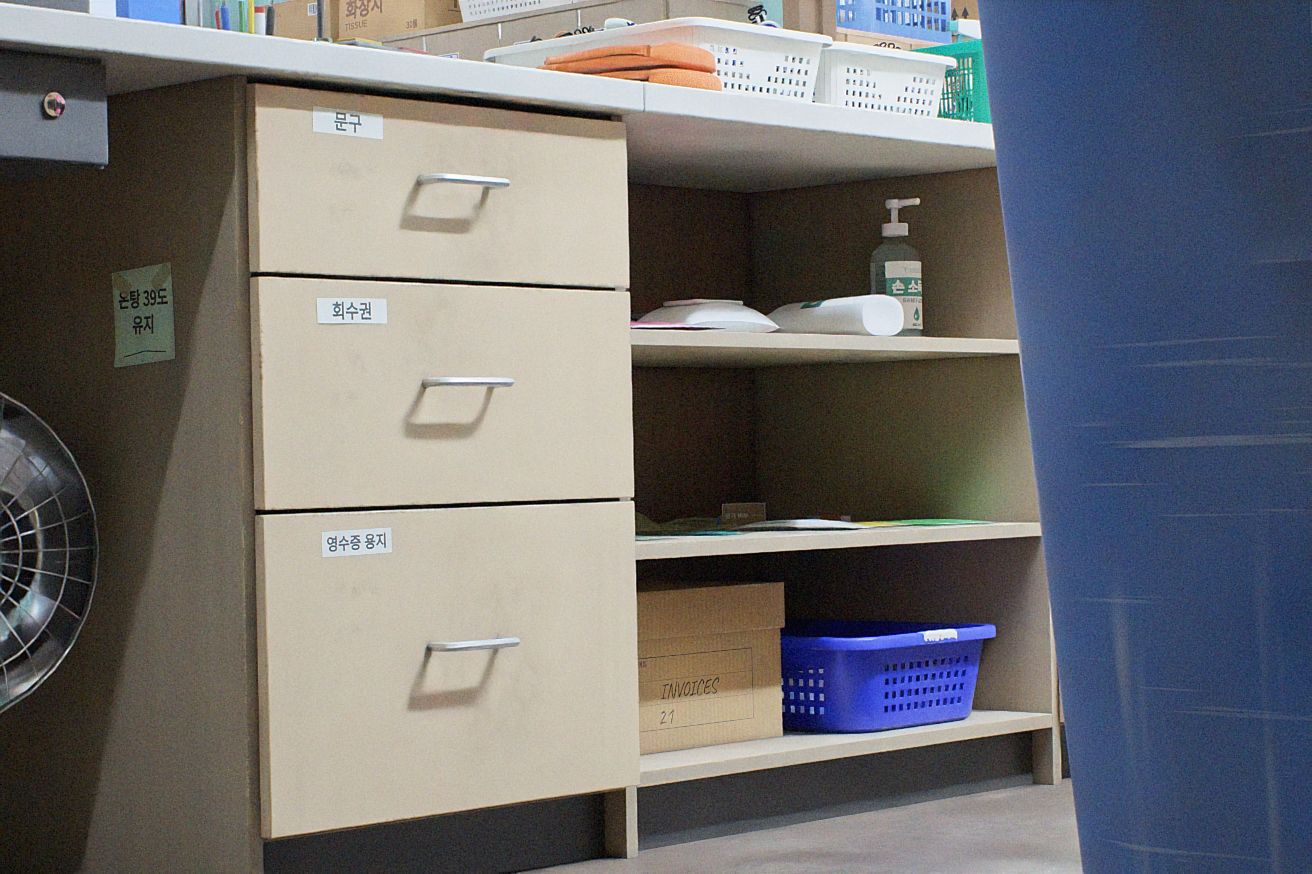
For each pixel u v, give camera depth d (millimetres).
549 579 3120
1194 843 652
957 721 3773
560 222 3145
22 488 2933
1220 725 645
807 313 3675
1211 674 645
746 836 3401
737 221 4197
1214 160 634
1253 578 636
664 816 3329
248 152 2838
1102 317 658
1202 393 641
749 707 3572
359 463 2920
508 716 3070
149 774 2939
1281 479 629
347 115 2917
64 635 2909
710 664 3520
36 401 3070
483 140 3060
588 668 3163
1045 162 669
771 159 3754
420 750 2974
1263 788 638
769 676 3602
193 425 2883
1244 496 635
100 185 2987
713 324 3529
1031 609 3876
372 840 2994
